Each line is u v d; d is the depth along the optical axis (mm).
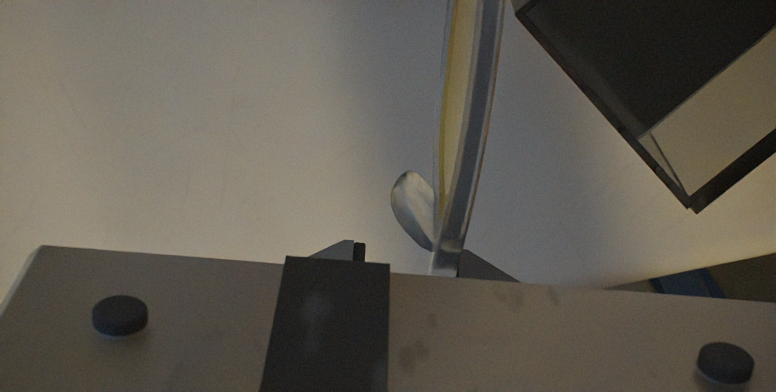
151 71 410
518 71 404
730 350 131
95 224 430
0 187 427
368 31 402
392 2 398
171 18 404
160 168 422
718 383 128
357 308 133
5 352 122
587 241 423
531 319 136
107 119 417
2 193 428
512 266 428
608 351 132
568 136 411
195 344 126
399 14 400
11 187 427
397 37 402
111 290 134
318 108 412
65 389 117
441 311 136
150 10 403
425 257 428
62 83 413
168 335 127
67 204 428
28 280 135
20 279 135
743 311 142
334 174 419
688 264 427
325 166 419
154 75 410
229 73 409
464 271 189
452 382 124
